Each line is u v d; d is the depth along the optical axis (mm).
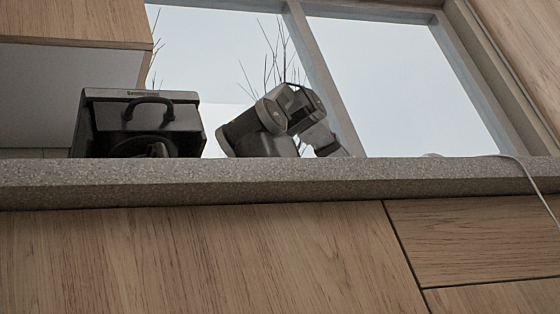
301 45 2338
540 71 2317
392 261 969
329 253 945
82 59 1483
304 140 1434
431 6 2693
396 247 987
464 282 984
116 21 1510
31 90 1511
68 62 1480
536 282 1025
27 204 848
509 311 975
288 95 1321
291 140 1099
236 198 948
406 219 1027
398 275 957
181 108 1264
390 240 992
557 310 1003
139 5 1565
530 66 2356
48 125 1602
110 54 1492
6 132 1585
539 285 1023
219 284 865
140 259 854
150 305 819
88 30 1467
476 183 1080
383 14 2604
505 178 1091
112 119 1199
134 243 865
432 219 1042
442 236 1027
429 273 975
